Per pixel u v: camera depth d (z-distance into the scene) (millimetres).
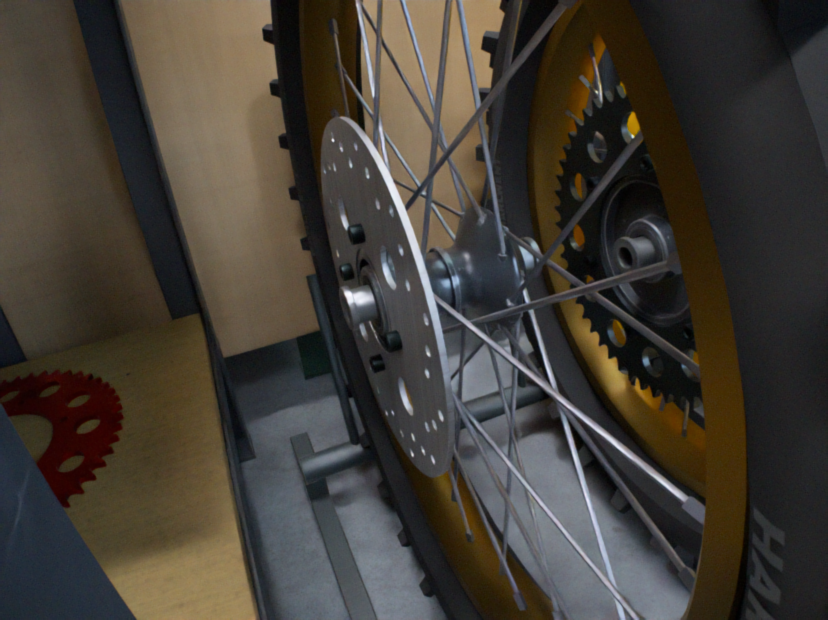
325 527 670
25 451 94
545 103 614
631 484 605
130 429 546
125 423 554
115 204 665
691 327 433
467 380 912
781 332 106
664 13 112
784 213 100
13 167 603
